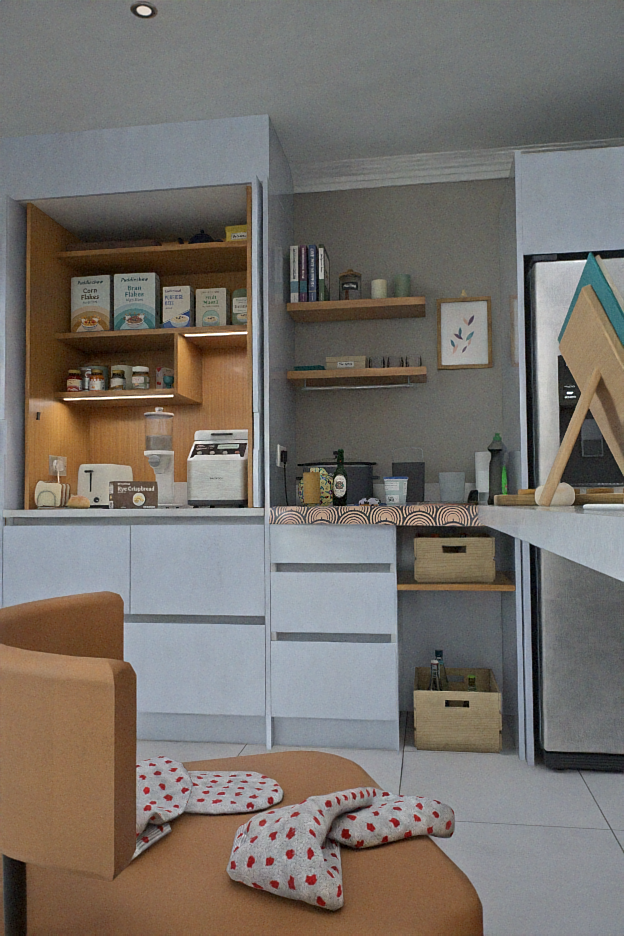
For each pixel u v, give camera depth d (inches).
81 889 21.22
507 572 118.74
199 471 120.96
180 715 116.61
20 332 122.74
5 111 115.95
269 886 20.45
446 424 133.23
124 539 116.73
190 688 114.12
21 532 119.42
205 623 114.61
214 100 113.32
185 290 131.01
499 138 125.99
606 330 29.65
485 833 83.02
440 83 109.26
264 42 99.17
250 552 113.58
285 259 129.62
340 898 19.86
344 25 95.78
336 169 135.33
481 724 109.67
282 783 29.10
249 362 116.19
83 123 119.81
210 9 92.45
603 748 99.70
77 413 138.25
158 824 24.42
